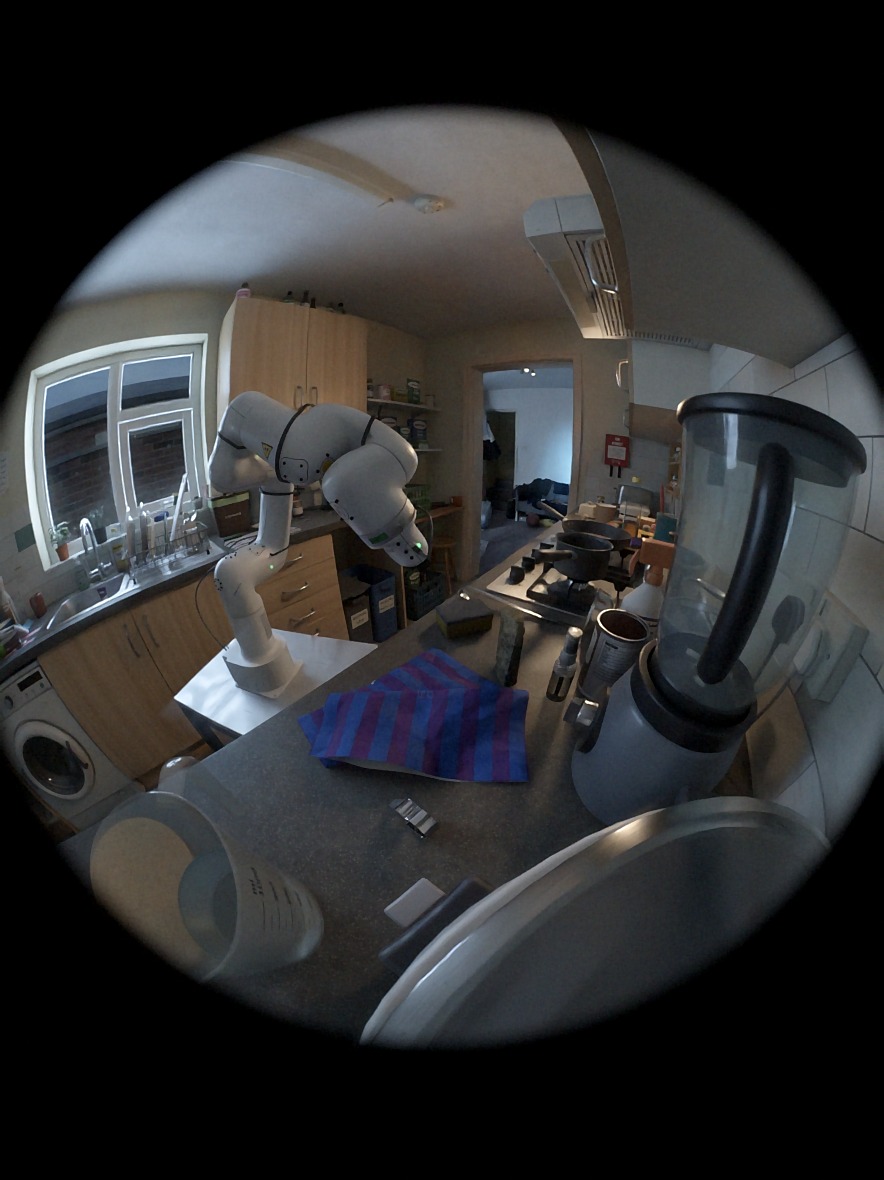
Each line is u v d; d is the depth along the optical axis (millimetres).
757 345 136
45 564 420
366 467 283
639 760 152
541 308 1354
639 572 513
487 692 317
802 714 113
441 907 75
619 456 1616
